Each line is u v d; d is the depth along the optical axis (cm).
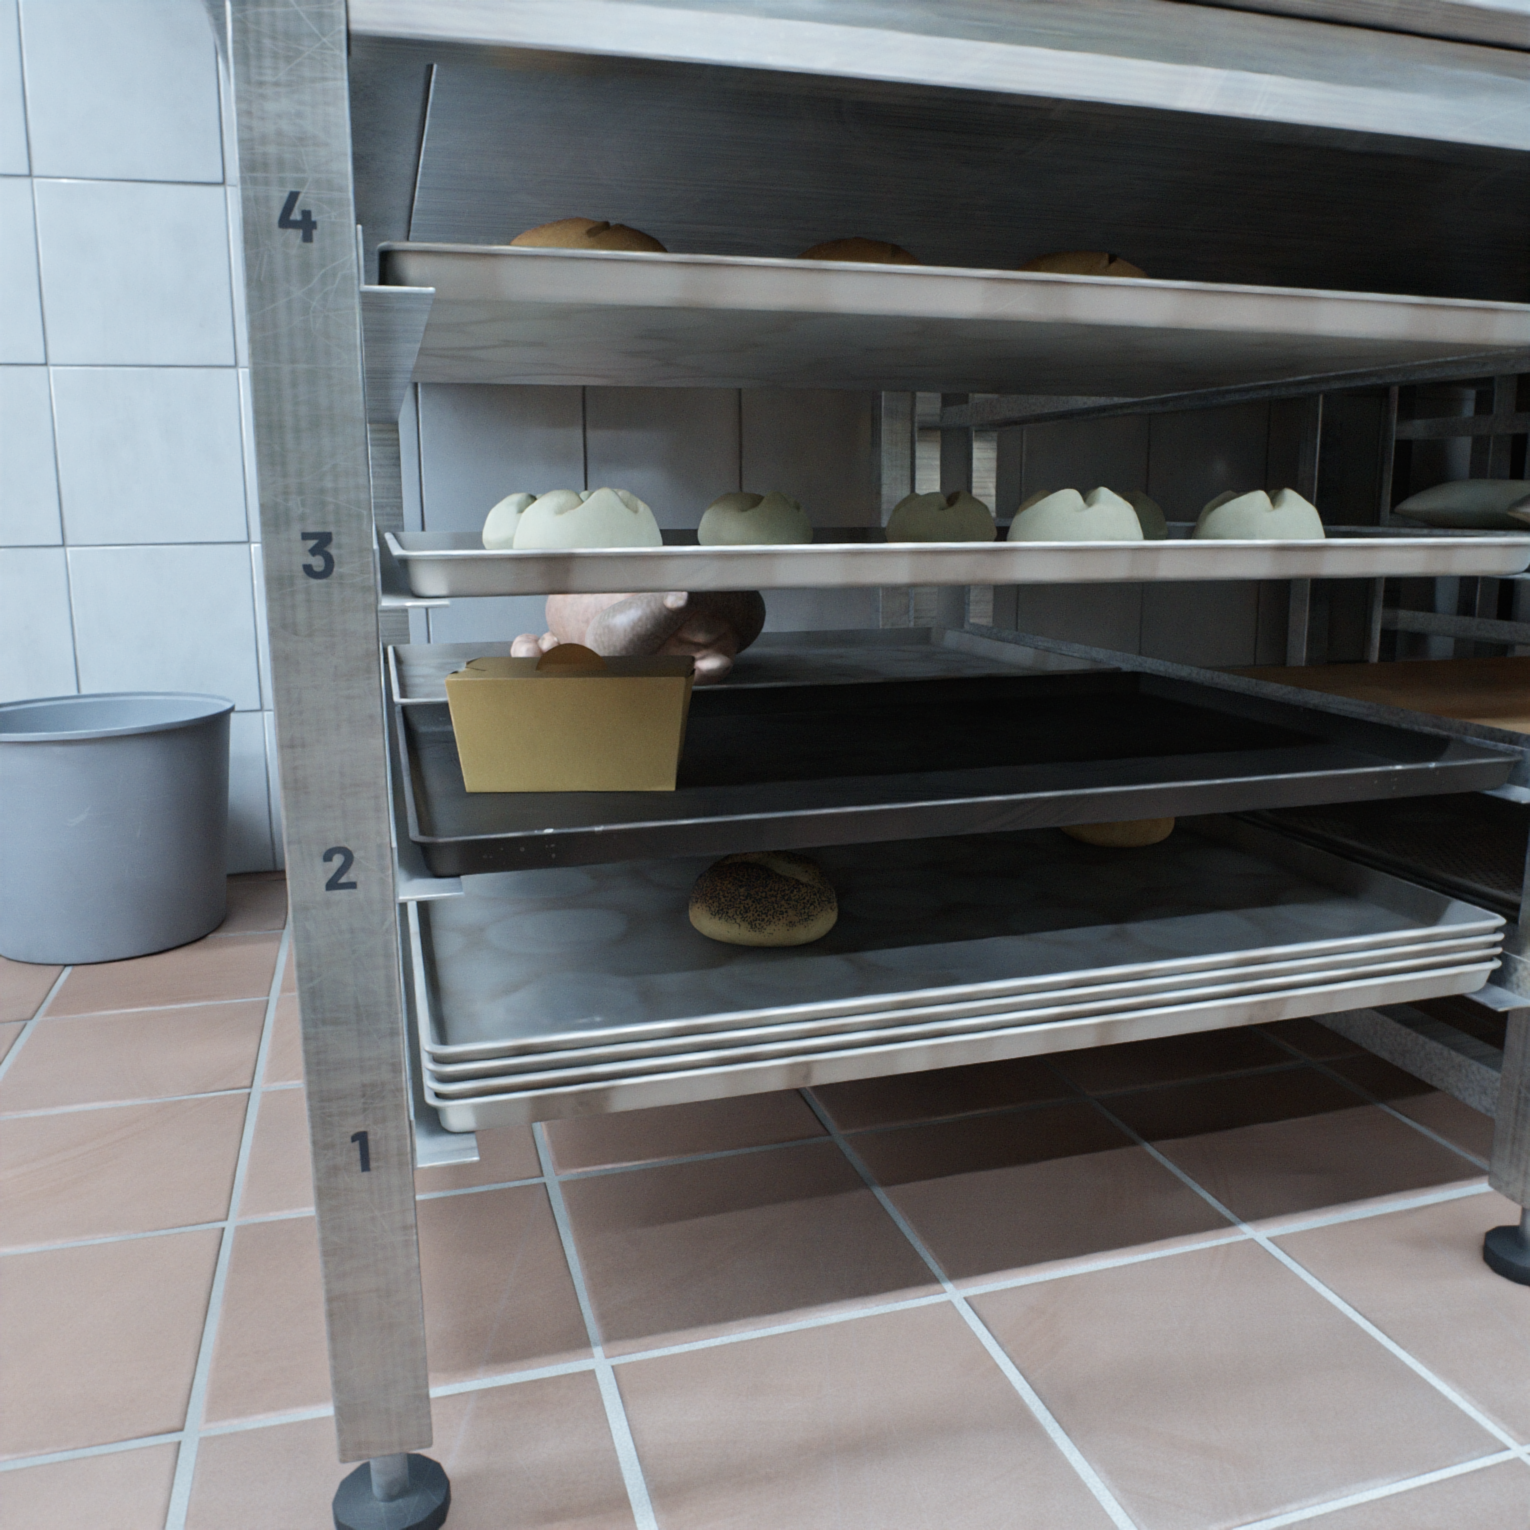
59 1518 58.0
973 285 58.0
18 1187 86.9
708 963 73.0
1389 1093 100.4
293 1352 70.1
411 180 85.6
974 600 151.3
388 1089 52.9
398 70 63.6
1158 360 76.2
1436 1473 60.7
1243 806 67.5
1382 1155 91.0
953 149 78.9
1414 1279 76.1
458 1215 84.1
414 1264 54.6
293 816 49.9
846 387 94.1
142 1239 80.9
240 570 155.6
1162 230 102.4
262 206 45.8
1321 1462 61.3
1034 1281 76.8
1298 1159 90.6
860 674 121.8
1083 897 84.8
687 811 67.9
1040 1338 71.1
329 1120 52.4
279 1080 103.8
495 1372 68.6
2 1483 60.1
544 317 57.9
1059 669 121.0
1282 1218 83.0
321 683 49.3
